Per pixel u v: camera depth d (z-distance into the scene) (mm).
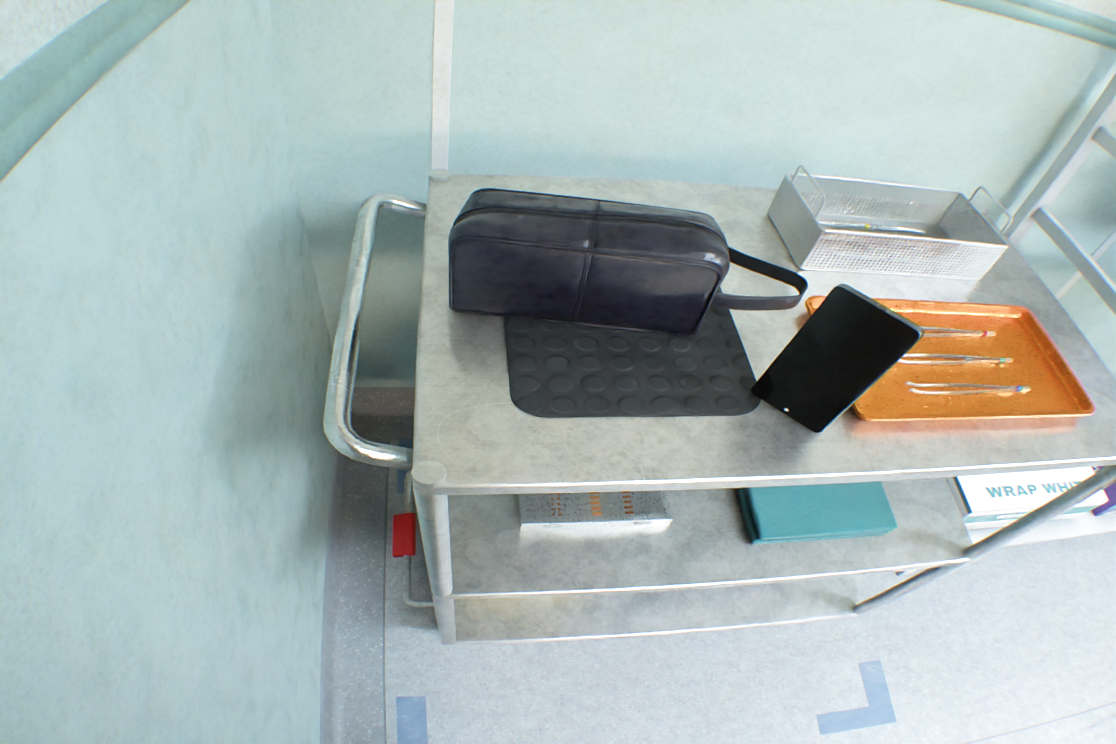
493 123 920
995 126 940
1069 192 1068
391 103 874
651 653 1264
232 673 642
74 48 321
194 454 600
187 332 585
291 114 872
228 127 648
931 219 864
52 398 361
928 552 921
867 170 1027
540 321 653
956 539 939
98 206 403
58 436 367
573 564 871
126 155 433
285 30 752
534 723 1153
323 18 744
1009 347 701
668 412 595
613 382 612
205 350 634
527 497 901
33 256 333
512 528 898
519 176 822
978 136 960
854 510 917
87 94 362
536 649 1252
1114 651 1299
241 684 665
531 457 555
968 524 1343
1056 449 612
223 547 665
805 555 906
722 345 655
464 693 1180
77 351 391
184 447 576
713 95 894
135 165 450
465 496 923
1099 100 827
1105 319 1440
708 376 627
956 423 622
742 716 1187
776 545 913
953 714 1199
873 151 991
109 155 408
